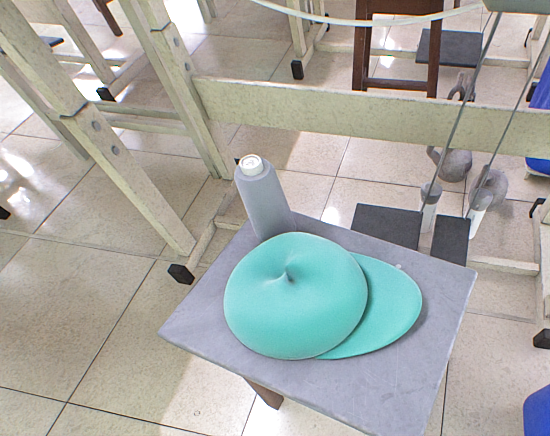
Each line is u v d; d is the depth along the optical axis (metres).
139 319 0.908
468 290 0.401
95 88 1.462
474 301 0.914
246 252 0.436
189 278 0.938
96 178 1.183
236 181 0.352
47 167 1.217
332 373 0.355
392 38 1.622
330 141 1.255
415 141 0.836
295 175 1.170
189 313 0.394
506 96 1.371
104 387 0.820
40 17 1.190
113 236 1.052
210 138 0.936
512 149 0.801
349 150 1.228
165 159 1.225
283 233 0.393
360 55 1.040
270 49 1.594
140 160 1.225
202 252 0.979
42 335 0.891
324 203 1.102
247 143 1.259
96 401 0.804
